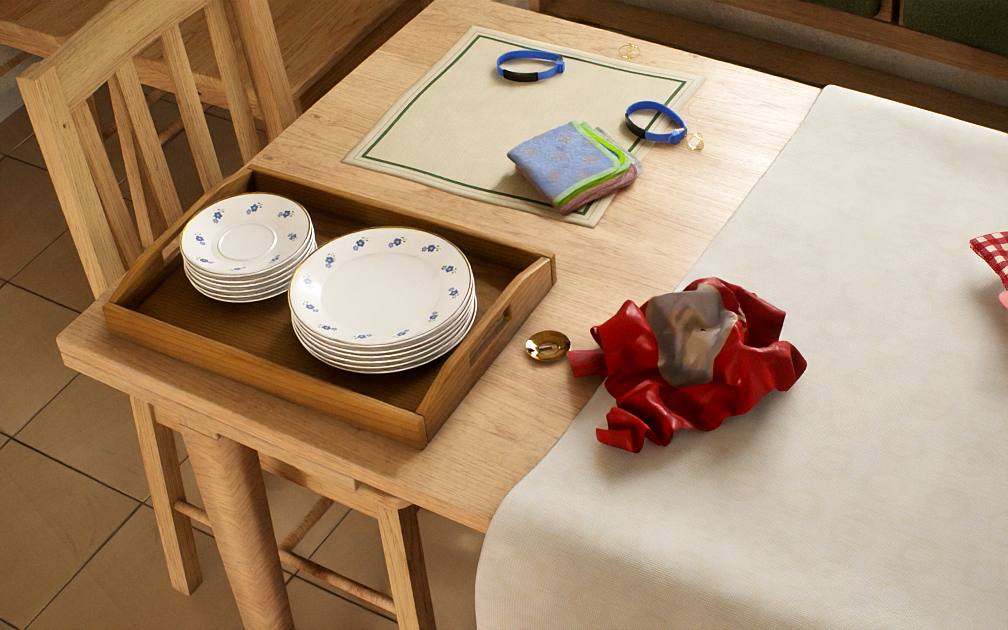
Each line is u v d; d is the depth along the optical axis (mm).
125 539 2542
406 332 1651
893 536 1492
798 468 1563
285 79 2241
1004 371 1644
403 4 2870
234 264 1759
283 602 2109
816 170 1908
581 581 1486
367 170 1958
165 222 2137
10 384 2823
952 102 2559
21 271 3057
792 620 1414
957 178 1884
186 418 1718
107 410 2762
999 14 2370
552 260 1760
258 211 1819
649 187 1903
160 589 2463
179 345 1706
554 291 1776
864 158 1921
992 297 1728
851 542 1490
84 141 1973
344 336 1650
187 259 1749
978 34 2411
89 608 2439
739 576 1454
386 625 2394
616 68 2091
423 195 1915
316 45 2730
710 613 1436
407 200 1909
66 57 1889
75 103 1929
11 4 2920
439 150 1978
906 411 1610
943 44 2494
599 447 1598
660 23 2769
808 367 1665
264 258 1764
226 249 1779
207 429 1849
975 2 2380
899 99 2571
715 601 1439
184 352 1710
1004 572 1450
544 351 1707
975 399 1617
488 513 1546
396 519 1993
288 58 2705
